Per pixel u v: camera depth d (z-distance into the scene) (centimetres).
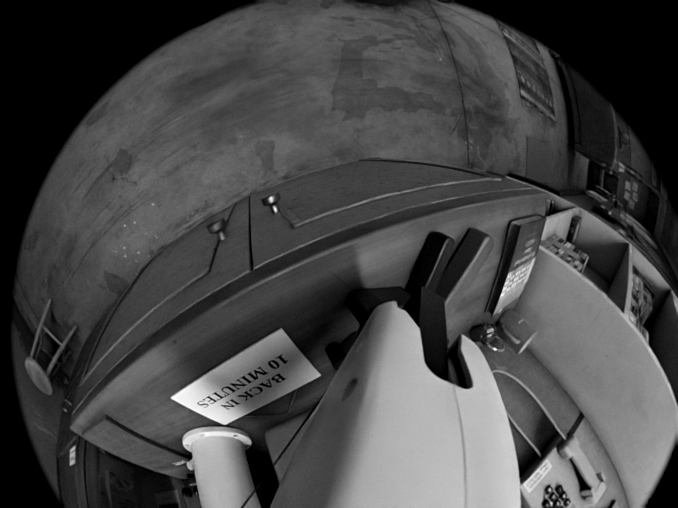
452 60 38.9
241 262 19.6
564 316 33.5
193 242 37.7
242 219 35.2
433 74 49.3
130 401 15.1
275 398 26.0
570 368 34.8
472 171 32.0
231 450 25.0
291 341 20.9
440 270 19.6
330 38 25.3
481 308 36.5
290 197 37.2
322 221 21.8
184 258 30.4
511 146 96.4
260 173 69.2
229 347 18.2
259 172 68.7
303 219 22.5
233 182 66.4
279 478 25.3
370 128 71.1
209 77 23.8
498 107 68.0
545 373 43.3
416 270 22.4
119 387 13.3
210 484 19.0
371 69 45.1
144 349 14.1
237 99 39.7
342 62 39.5
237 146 56.1
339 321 22.5
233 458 24.2
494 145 93.7
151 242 61.6
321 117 60.5
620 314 17.5
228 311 15.9
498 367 49.3
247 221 32.3
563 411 34.7
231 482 20.8
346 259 17.9
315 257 16.6
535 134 88.5
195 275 20.3
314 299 19.2
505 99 61.3
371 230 17.5
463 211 19.3
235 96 38.1
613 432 18.6
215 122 43.3
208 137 46.8
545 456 27.5
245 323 17.5
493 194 21.4
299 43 24.8
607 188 144.9
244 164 63.2
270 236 22.6
